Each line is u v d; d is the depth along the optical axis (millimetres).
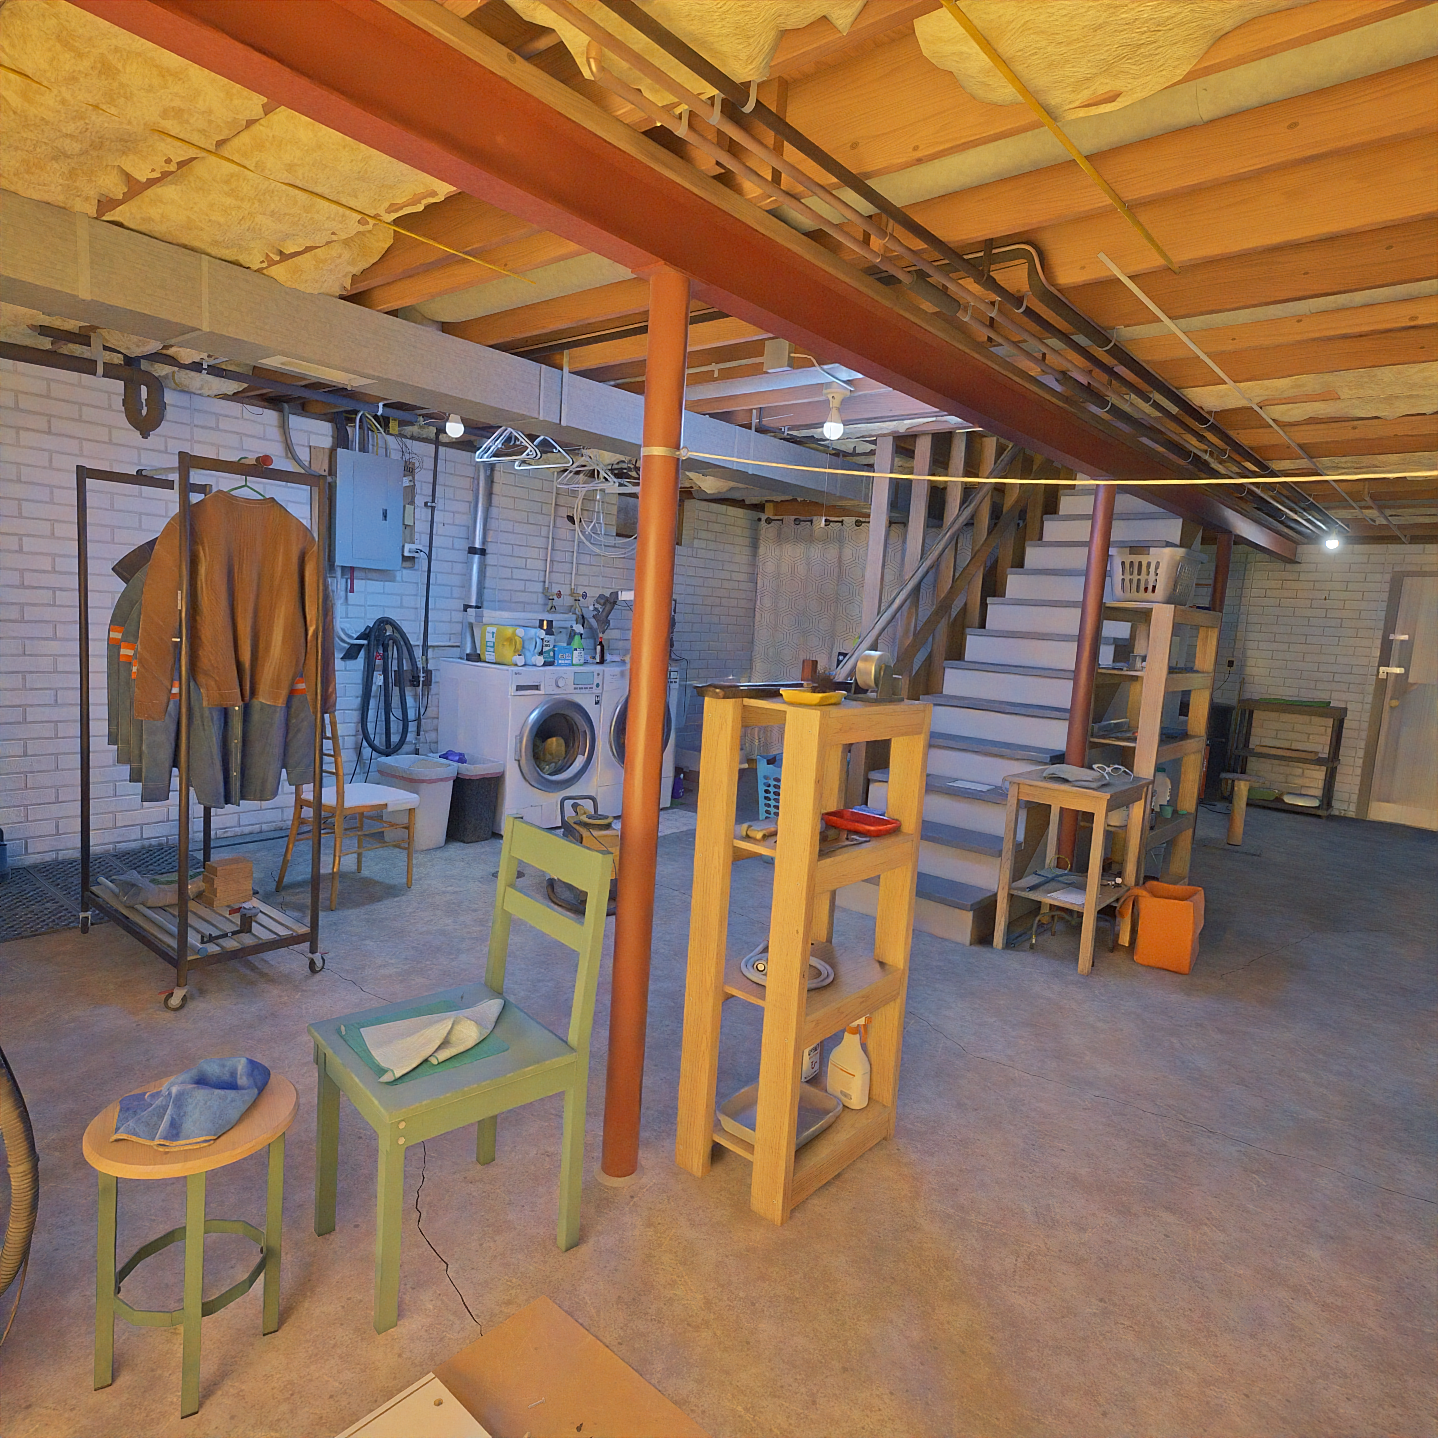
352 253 2665
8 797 4201
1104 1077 2912
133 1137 1513
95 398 4265
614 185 1878
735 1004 3249
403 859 4734
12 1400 1575
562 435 3960
